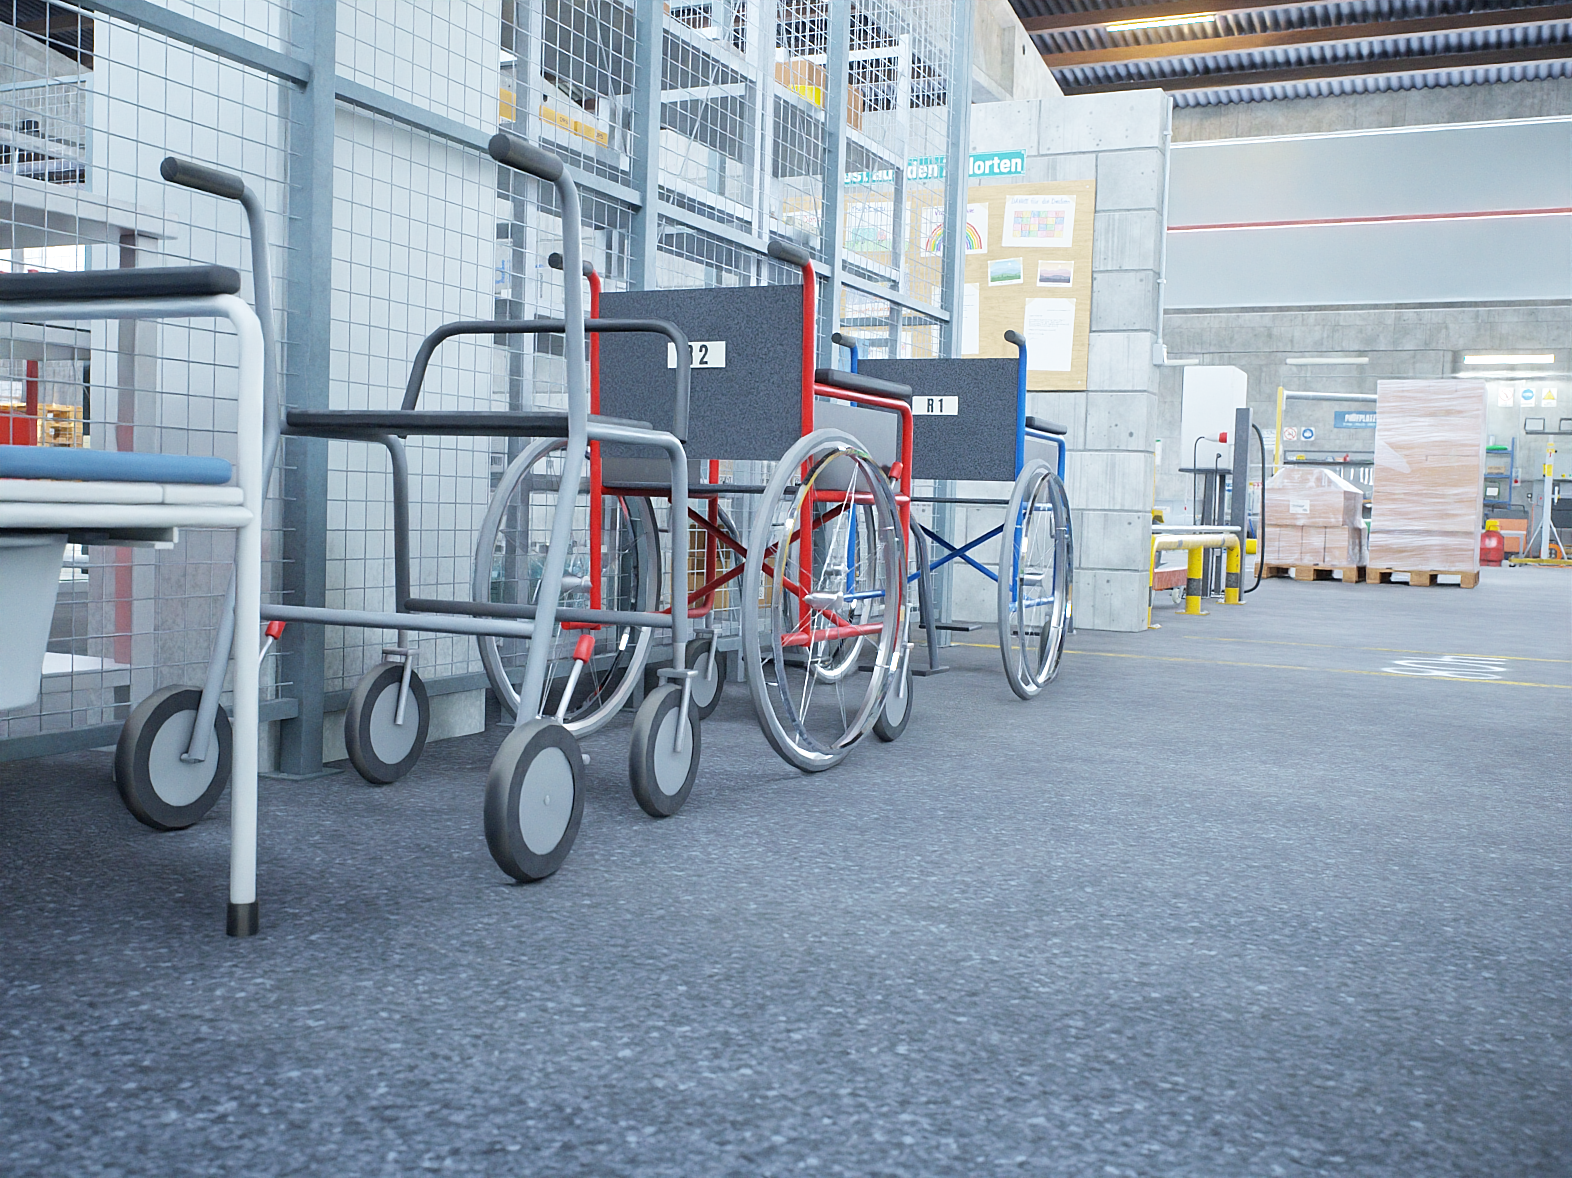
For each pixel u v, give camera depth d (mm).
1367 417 25128
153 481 1485
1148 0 22729
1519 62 22930
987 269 6533
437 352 2897
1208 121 26068
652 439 2189
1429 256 24775
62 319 1700
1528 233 24158
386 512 2789
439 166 2875
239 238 2541
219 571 2582
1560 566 20386
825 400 4385
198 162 2574
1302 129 25431
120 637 2324
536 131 3141
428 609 2487
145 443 2316
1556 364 23945
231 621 2135
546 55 3837
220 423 2571
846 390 2852
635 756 2212
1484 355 24373
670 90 4241
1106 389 6348
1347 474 25259
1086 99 6346
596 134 3607
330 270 2519
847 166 4972
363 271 2701
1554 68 23497
